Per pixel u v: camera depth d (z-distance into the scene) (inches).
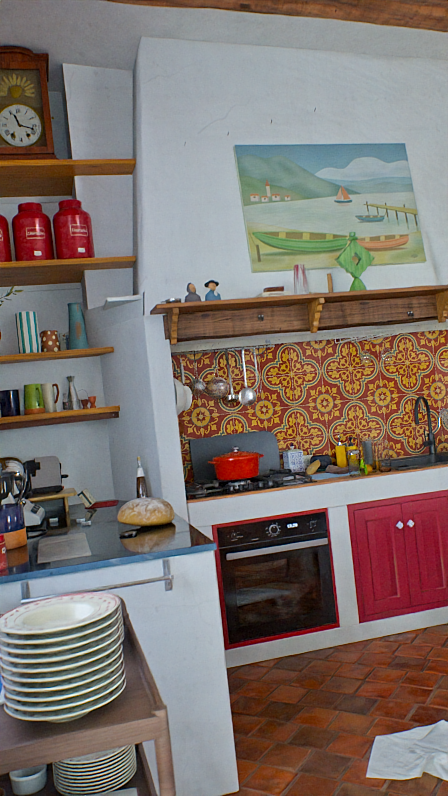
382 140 155.45
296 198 146.52
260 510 139.97
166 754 47.96
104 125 158.57
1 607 86.79
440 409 177.24
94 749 46.70
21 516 106.52
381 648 139.58
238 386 164.20
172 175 142.29
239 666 137.91
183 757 91.89
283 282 144.00
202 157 144.53
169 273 138.59
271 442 165.05
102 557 91.55
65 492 141.29
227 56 149.92
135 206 154.40
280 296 134.06
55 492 143.30
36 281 163.19
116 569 90.43
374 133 155.27
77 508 142.84
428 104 159.98
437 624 149.03
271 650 139.71
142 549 94.04
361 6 128.69
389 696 117.90
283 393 166.93
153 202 140.34
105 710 51.63
